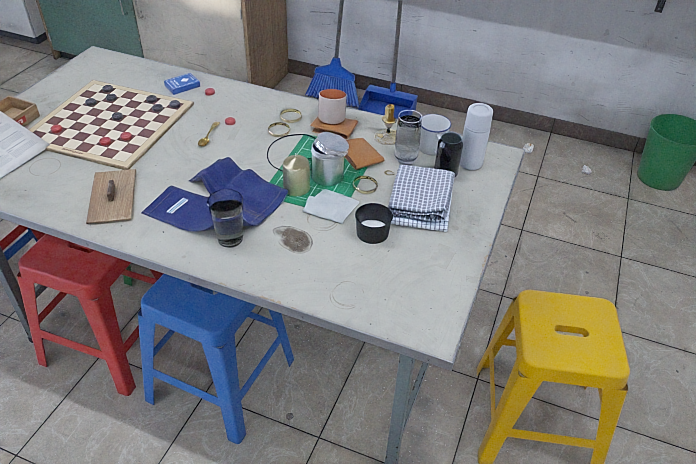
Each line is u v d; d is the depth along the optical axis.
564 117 3.149
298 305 1.371
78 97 1.943
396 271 1.453
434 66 3.243
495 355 2.093
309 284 1.417
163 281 1.804
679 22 2.686
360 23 3.248
